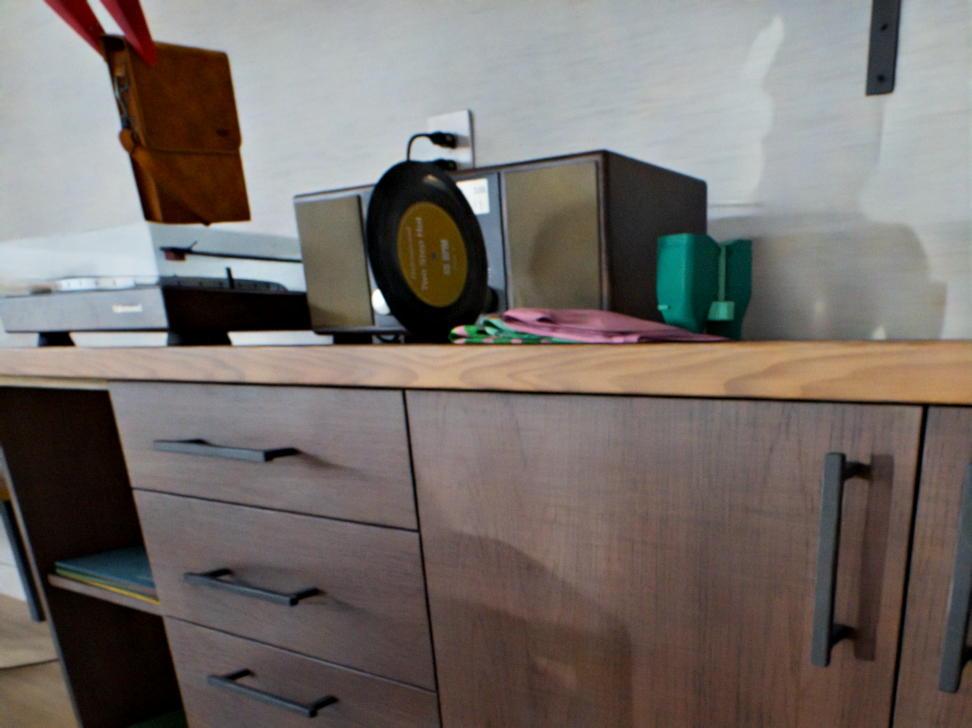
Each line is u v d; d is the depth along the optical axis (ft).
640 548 2.131
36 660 6.787
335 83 4.294
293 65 4.404
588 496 2.166
